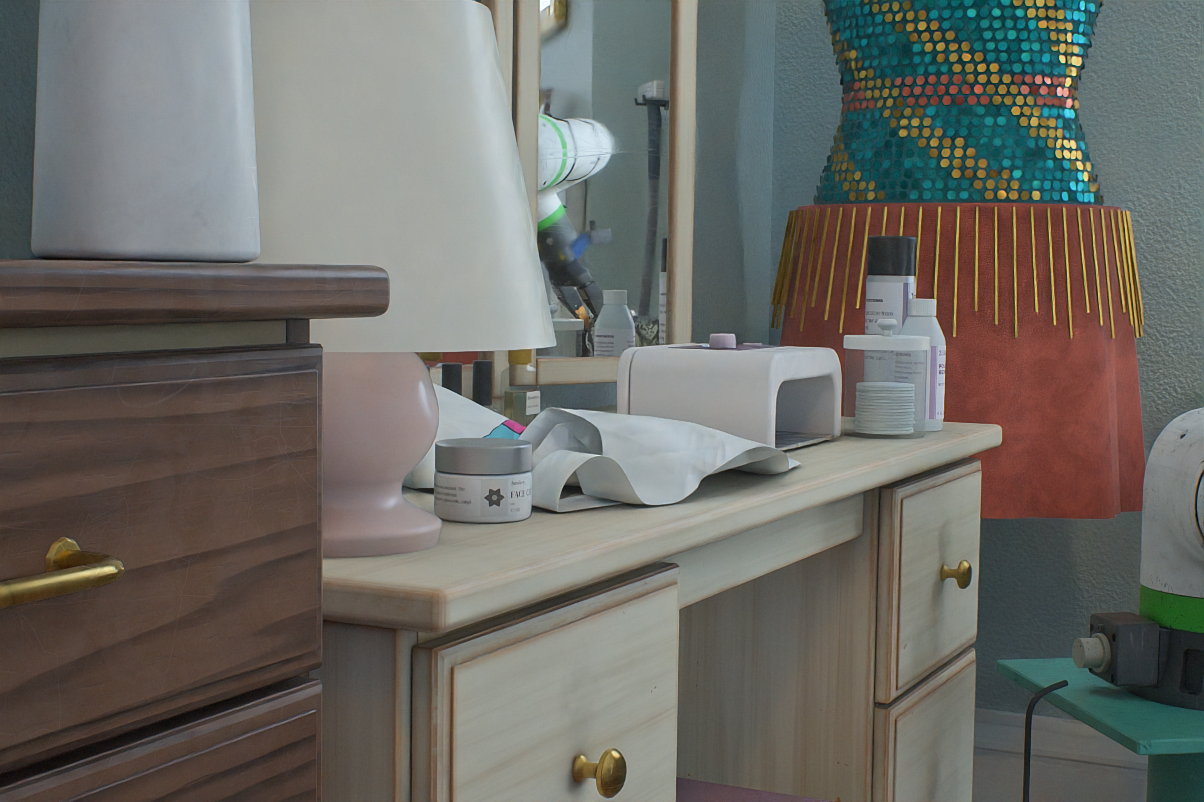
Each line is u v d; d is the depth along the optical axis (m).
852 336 1.712
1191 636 1.506
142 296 0.660
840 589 1.622
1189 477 1.445
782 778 1.660
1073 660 1.684
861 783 1.625
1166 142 2.356
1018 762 2.474
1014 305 2.018
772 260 2.617
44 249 0.753
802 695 1.646
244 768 0.755
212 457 0.726
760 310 2.592
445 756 0.909
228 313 0.708
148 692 0.697
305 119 0.902
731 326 2.494
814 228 2.150
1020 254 2.034
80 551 0.647
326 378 0.960
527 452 1.111
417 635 0.913
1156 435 2.384
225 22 0.759
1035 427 2.044
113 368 0.675
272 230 0.895
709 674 1.687
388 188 0.905
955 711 1.816
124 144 0.735
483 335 0.925
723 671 1.680
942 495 1.733
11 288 0.601
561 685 1.017
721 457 1.230
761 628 1.660
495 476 1.095
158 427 0.695
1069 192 2.064
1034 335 2.041
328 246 0.893
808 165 2.583
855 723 1.624
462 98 0.939
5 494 0.624
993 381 2.031
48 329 0.667
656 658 1.135
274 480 0.764
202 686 0.730
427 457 1.253
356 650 0.908
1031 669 1.643
